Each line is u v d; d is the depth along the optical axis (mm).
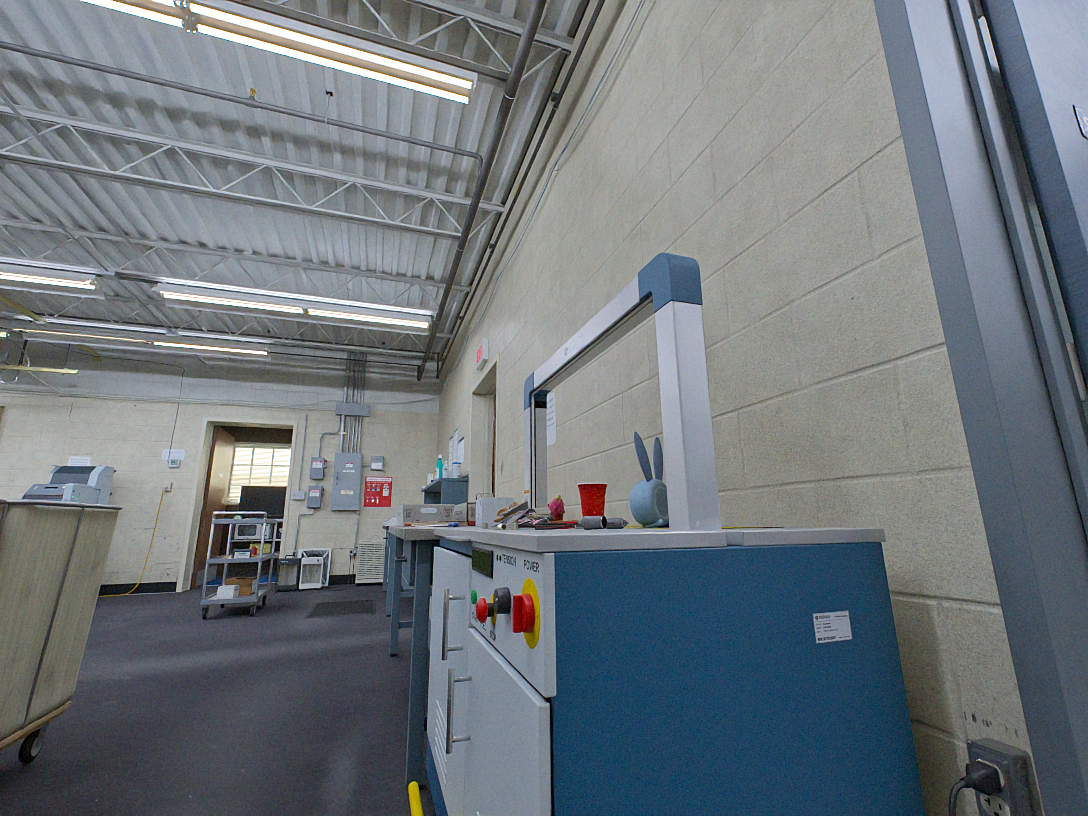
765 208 1203
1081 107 951
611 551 628
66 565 1716
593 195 2252
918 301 842
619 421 1864
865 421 920
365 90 2995
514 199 3279
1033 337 786
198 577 6555
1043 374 772
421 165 3584
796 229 1106
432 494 6383
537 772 550
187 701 2299
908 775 701
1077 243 819
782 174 1157
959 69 900
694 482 797
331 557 6751
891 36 907
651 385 1659
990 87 896
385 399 7460
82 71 2809
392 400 7492
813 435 1028
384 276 5144
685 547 664
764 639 673
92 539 1872
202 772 1636
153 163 3579
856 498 927
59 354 6244
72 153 3461
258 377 6947
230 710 2182
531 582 631
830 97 1042
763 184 1215
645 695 600
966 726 735
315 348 7575
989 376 727
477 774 822
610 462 1914
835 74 1033
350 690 2428
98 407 6256
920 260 843
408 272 5096
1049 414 753
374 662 2914
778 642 679
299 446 6925
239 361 6911
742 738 630
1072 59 993
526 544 637
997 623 707
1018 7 931
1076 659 651
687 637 636
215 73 2830
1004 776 652
